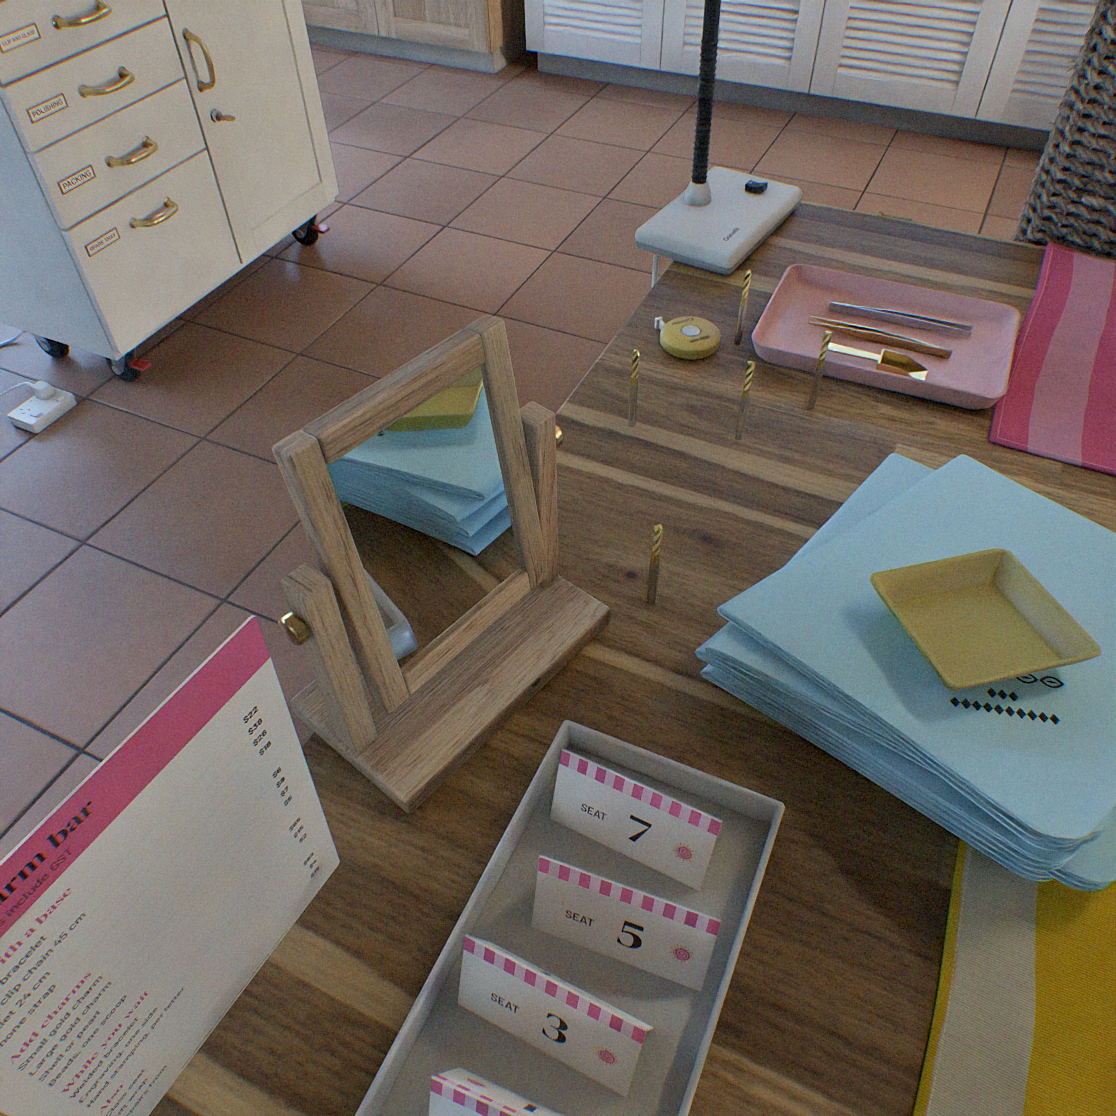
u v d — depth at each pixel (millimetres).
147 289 1873
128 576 1621
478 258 2357
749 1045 408
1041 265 857
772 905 450
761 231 869
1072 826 405
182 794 308
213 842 339
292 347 2098
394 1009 421
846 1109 390
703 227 869
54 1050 303
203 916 356
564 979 425
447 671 531
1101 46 789
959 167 2666
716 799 481
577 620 555
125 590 1598
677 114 2962
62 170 1620
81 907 283
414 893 458
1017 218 2451
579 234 2434
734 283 845
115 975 317
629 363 762
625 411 718
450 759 492
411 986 427
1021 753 436
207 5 1799
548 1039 398
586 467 674
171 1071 388
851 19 2665
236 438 1878
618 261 2334
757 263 869
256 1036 414
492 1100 357
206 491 1769
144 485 1784
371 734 494
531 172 2693
